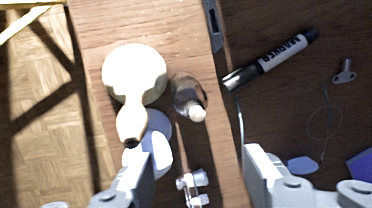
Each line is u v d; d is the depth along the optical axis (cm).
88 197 131.8
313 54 34.7
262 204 9.3
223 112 36.4
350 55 35.5
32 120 110.6
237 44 32.6
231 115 36.8
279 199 7.4
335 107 38.8
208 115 36.3
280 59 32.2
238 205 44.4
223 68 33.7
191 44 31.8
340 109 39.1
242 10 31.0
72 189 128.4
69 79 105.7
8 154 115.6
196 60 32.7
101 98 33.0
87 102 110.9
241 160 40.5
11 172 119.6
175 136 37.0
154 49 31.4
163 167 27.5
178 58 32.3
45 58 100.9
